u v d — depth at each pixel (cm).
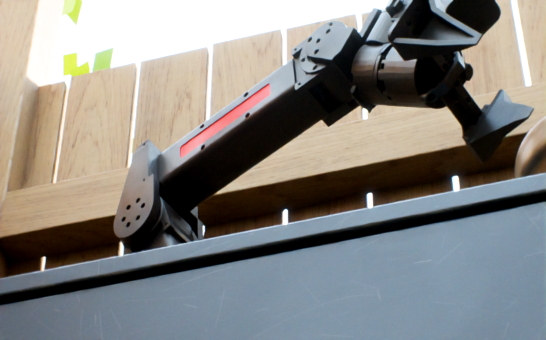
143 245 145.2
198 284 92.8
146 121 182.9
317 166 163.3
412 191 163.1
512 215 89.6
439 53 123.4
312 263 91.4
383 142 163.0
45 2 201.8
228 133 146.0
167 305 92.4
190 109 182.2
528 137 101.6
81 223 167.9
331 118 144.5
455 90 130.1
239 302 90.9
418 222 91.5
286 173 163.9
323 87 142.7
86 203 169.5
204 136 148.7
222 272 93.0
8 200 173.5
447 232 90.1
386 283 88.8
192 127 179.9
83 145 183.2
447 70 129.3
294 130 145.8
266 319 89.5
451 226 90.3
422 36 126.1
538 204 89.6
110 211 167.5
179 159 149.2
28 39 193.7
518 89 162.7
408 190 163.4
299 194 164.6
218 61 186.8
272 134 146.0
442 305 86.5
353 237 92.5
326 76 141.1
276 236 93.2
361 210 92.7
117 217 147.9
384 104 137.2
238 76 183.8
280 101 143.6
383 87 135.3
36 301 95.7
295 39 185.5
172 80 186.8
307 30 186.1
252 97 146.8
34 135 187.0
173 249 94.9
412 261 89.3
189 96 183.8
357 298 88.6
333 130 166.4
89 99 188.8
